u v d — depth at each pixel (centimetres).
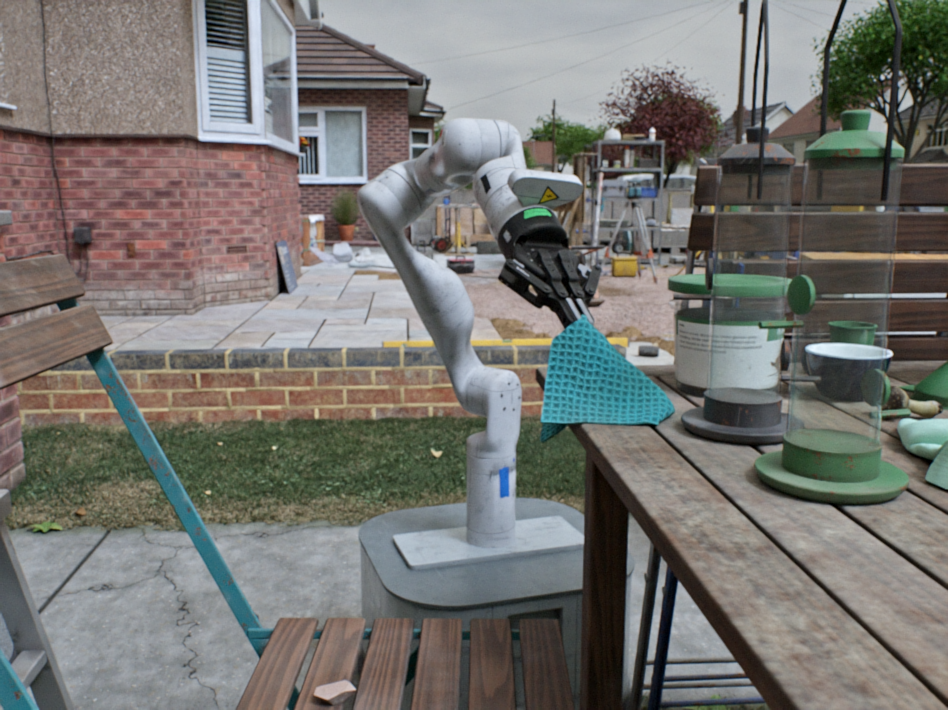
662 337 603.8
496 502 163.5
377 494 280.7
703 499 66.5
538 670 92.1
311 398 349.8
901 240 116.1
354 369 349.1
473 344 523.8
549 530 173.8
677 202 1764.3
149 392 344.9
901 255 251.4
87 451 316.5
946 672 42.5
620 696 115.1
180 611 206.9
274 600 212.6
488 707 85.4
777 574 53.4
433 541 168.3
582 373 90.9
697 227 117.9
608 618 113.0
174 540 249.4
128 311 671.2
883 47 3443.3
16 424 285.6
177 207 660.1
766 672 43.1
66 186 651.6
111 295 668.1
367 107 1698.2
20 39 591.6
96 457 309.6
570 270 97.1
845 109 3683.4
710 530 60.4
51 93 637.6
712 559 55.6
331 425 344.3
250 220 740.4
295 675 91.5
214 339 562.8
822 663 43.2
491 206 103.1
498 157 111.0
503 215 100.9
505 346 359.2
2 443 275.5
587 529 113.0
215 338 564.6
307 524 261.6
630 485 70.0
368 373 349.8
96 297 667.5
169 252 665.6
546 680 90.2
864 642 45.2
